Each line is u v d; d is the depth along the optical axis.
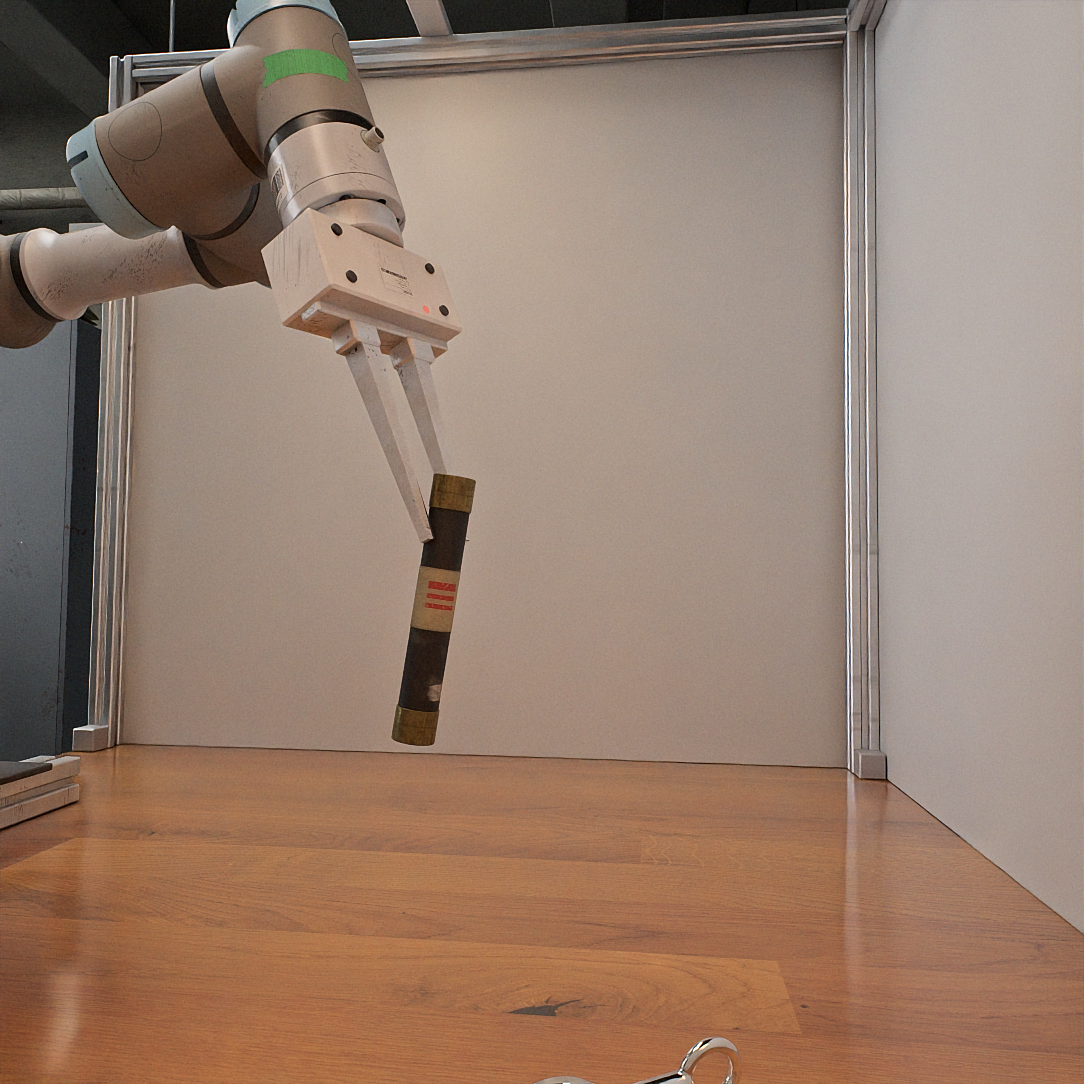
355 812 0.795
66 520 2.635
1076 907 0.538
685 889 0.599
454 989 0.446
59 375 2.661
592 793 0.879
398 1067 0.373
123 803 0.820
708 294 1.068
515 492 1.084
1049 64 0.580
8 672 2.630
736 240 1.067
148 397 1.149
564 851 0.683
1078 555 0.536
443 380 1.102
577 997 0.439
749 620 1.042
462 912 0.552
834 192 1.056
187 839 0.705
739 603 1.045
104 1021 0.411
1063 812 0.555
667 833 0.737
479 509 1.088
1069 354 0.549
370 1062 0.377
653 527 1.061
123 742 1.129
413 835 0.722
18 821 0.747
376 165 0.461
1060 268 0.562
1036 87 0.599
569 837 0.721
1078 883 0.535
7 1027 0.405
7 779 0.713
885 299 0.976
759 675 1.038
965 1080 0.369
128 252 0.607
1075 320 0.542
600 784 0.920
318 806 0.815
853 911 0.562
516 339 1.094
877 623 0.996
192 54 1.133
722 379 1.060
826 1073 0.372
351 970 0.467
